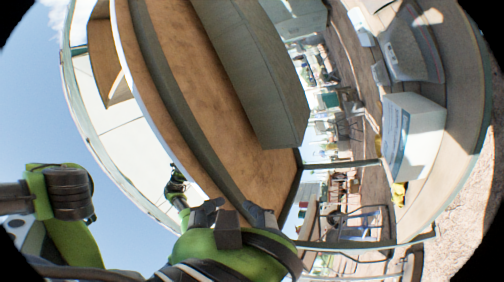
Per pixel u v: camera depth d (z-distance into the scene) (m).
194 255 0.058
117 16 0.148
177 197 0.479
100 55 0.316
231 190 0.356
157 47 0.224
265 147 0.504
